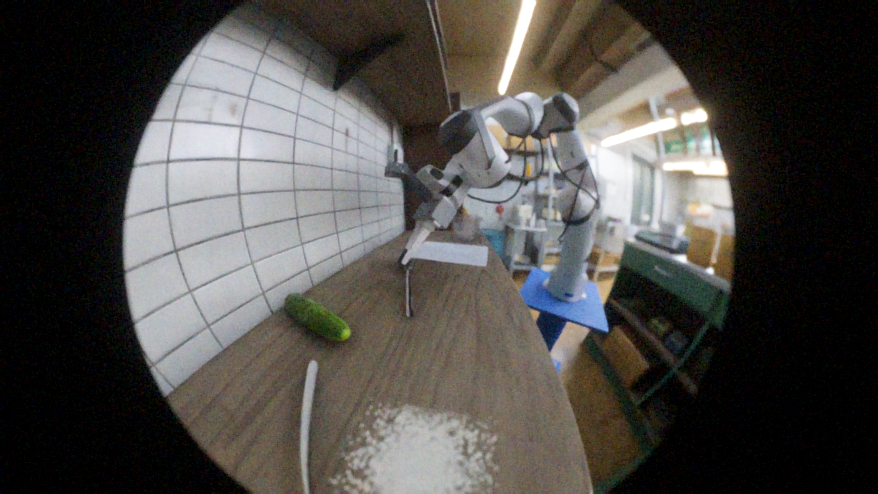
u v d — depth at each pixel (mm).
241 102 59
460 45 1046
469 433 53
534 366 95
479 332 149
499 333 143
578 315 313
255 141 107
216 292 74
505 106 246
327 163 264
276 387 59
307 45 90
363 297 217
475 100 1488
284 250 190
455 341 140
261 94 80
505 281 252
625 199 1237
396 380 97
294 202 203
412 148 648
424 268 320
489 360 112
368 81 271
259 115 95
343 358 112
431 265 334
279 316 145
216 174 66
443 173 315
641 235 355
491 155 245
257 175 127
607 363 394
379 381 95
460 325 162
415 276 286
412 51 184
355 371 101
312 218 247
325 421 51
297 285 213
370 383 92
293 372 81
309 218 240
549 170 1281
